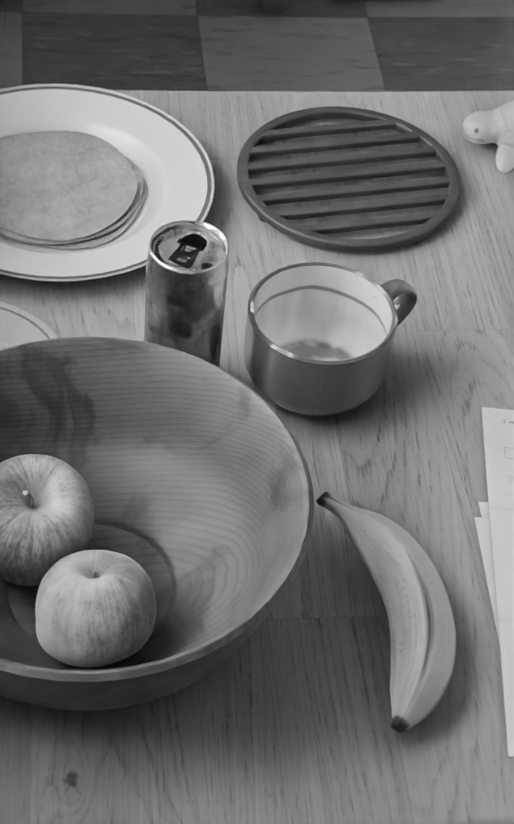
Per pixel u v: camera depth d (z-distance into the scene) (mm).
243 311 1137
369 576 975
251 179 1226
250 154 1250
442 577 979
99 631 862
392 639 913
